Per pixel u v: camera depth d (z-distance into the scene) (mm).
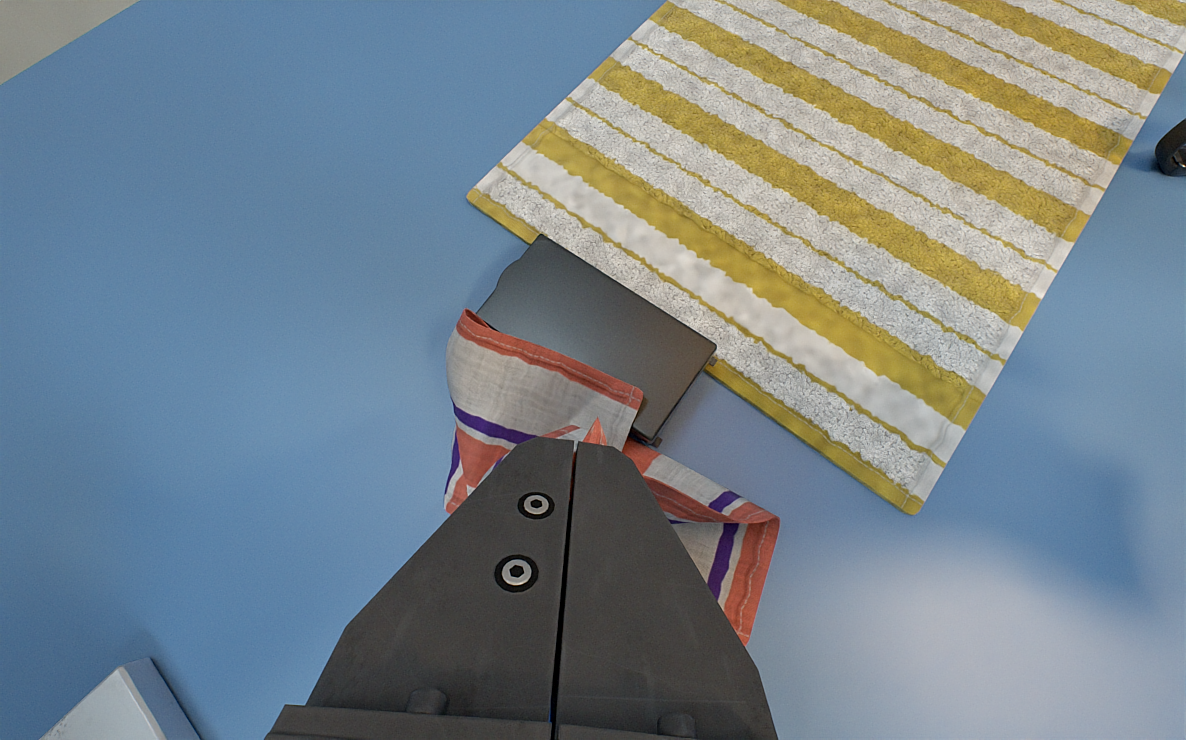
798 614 211
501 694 70
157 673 211
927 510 223
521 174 288
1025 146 281
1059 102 291
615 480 117
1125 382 239
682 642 83
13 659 217
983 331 246
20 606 224
